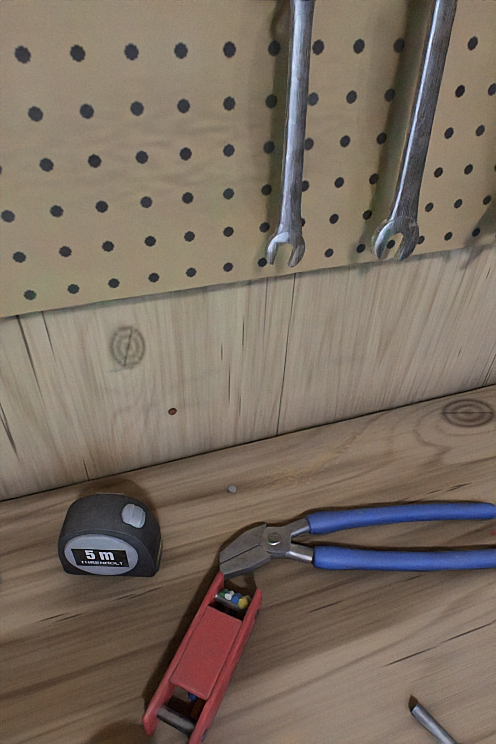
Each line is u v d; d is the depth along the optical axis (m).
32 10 0.235
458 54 0.312
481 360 0.566
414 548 0.432
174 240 0.328
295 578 0.409
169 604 0.390
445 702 0.346
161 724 0.332
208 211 0.323
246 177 0.317
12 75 0.248
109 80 0.262
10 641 0.367
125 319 0.386
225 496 0.466
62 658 0.359
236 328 0.426
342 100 0.307
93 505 0.378
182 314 0.400
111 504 0.378
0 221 0.287
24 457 0.439
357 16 0.281
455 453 0.513
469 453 0.514
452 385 0.578
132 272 0.332
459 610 0.394
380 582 0.409
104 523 0.365
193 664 0.333
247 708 0.340
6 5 0.231
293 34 0.244
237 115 0.293
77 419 0.432
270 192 0.329
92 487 0.469
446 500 0.470
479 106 0.339
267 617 0.385
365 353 0.497
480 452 0.515
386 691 0.350
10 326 0.360
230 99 0.286
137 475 0.481
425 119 0.289
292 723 0.334
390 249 0.390
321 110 0.307
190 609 0.388
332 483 0.481
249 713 0.338
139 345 0.405
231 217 0.331
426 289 0.470
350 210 0.357
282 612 0.388
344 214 0.357
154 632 0.375
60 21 0.241
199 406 0.469
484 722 0.338
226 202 0.323
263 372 0.468
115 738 0.325
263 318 0.429
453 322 0.511
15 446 0.428
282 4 0.266
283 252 0.360
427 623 0.385
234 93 0.285
